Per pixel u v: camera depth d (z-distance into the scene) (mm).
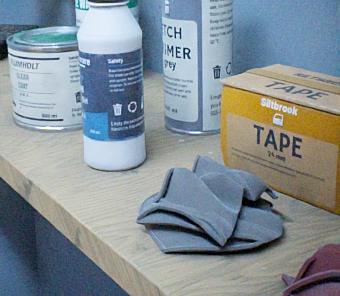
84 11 808
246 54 714
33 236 1373
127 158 575
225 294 396
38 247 1372
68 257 1241
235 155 550
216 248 435
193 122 645
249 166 539
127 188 544
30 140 658
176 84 643
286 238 454
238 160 548
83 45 559
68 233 518
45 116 673
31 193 575
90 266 1160
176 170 472
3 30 1047
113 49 548
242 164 545
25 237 1365
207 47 625
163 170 574
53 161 605
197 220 441
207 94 636
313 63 631
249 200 477
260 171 530
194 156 600
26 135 672
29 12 1208
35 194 567
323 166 481
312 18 622
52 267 1321
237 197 457
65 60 657
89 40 551
